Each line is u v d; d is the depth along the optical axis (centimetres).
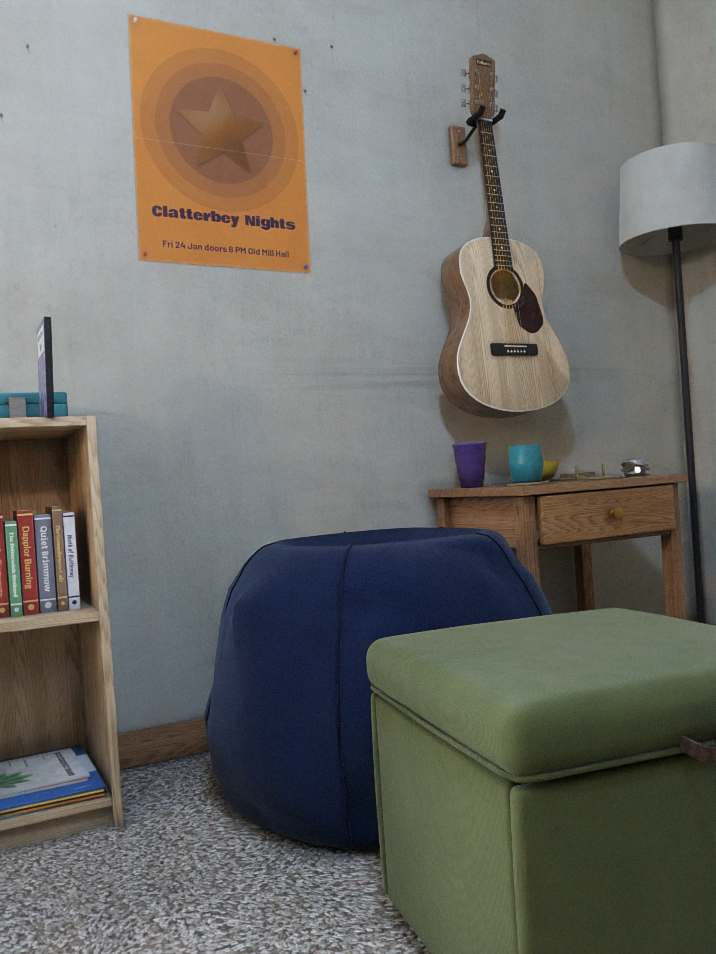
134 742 192.8
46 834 155.0
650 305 271.2
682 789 85.0
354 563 146.8
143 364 197.3
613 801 82.4
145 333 197.8
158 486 198.1
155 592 197.1
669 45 271.0
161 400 199.0
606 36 266.1
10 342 184.4
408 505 228.5
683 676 87.1
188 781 181.4
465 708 88.0
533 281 226.8
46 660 185.3
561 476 238.4
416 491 229.8
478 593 148.4
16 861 146.5
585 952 81.0
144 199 198.4
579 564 246.4
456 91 239.5
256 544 208.6
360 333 223.4
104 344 193.4
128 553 194.5
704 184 232.7
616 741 81.7
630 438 265.6
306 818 139.7
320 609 143.2
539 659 97.4
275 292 212.8
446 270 222.6
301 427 215.0
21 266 185.8
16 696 182.3
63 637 187.0
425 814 101.8
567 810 80.7
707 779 86.0
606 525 201.8
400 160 230.5
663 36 273.0
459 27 240.7
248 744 145.2
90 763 173.5
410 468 229.1
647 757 83.2
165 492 198.8
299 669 141.7
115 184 195.6
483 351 216.5
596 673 89.5
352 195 223.5
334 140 221.6
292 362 214.4
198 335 203.5
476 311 217.1
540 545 195.5
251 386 209.2
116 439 194.1
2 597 158.1
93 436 158.9
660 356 272.6
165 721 197.3
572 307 256.5
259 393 210.1
